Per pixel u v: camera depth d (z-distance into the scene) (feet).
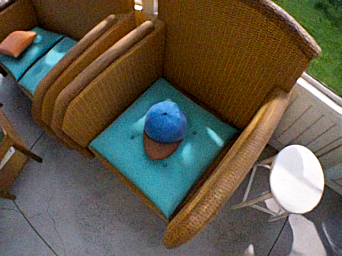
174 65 3.232
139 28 2.500
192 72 3.052
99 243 3.224
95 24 3.477
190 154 2.681
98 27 2.597
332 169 2.606
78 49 2.489
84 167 3.916
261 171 3.786
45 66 3.563
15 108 4.682
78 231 3.314
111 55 2.370
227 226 3.338
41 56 4.051
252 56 2.110
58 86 2.486
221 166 1.879
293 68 1.804
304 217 3.241
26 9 4.185
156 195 2.508
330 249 2.891
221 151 2.987
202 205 1.609
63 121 2.362
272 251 3.003
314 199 2.061
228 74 2.575
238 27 1.960
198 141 2.776
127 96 3.171
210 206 1.588
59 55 3.673
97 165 3.935
